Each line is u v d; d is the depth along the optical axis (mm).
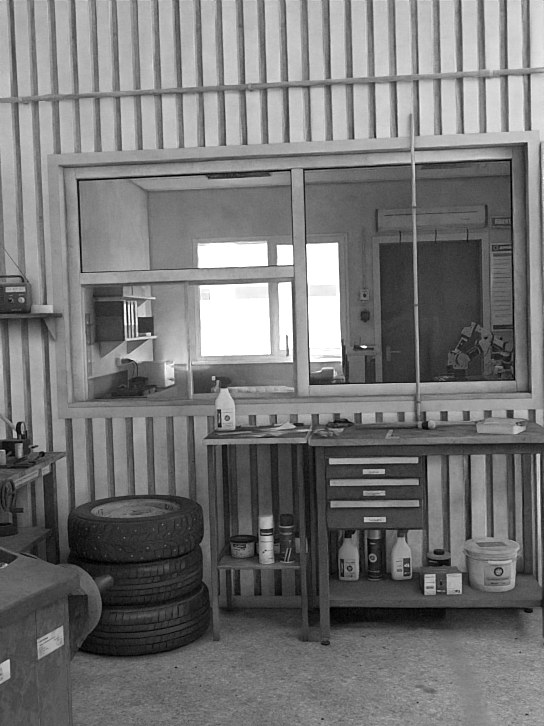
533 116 3949
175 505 3935
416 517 3605
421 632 3789
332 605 3707
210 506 3730
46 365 4243
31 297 4171
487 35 3951
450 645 3629
